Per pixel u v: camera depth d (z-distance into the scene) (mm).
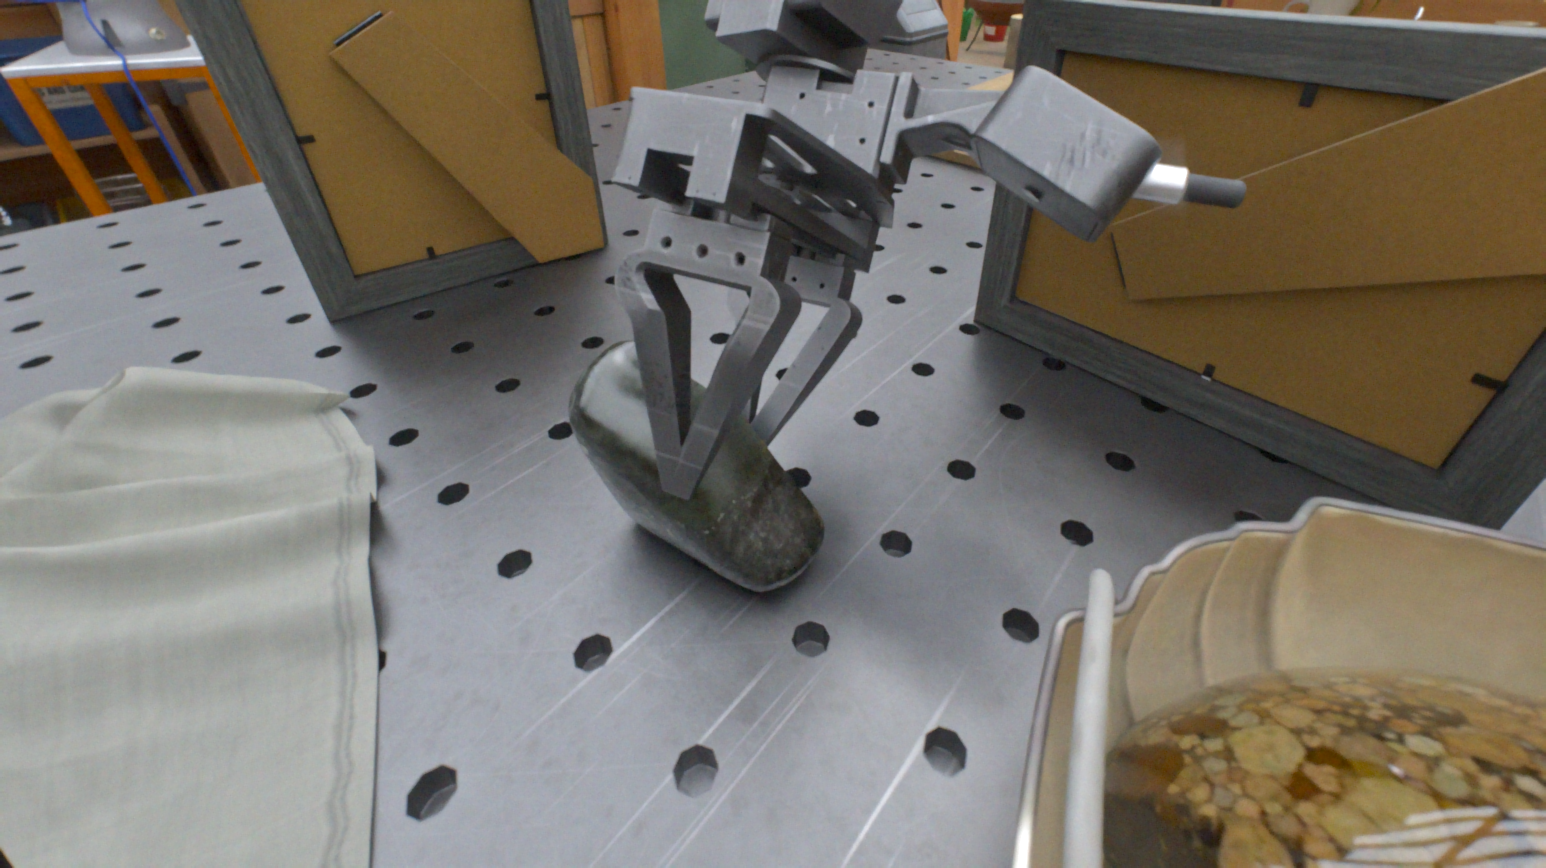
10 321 373
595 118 742
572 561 237
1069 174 176
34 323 374
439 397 316
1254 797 116
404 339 359
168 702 188
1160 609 172
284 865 161
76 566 199
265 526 224
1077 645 144
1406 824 105
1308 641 181
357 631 208
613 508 258
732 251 180
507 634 212
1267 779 119
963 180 573
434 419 302
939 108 210
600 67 1773
